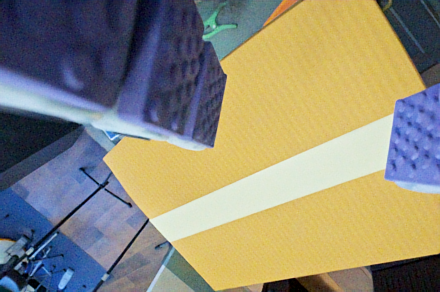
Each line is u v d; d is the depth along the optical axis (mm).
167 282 426
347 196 253
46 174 2442
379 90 200
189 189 316
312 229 286
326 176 250
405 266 446
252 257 339
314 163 247
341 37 192
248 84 230
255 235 319
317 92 215
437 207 230
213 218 327
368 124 215
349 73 201
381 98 202
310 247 300
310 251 302
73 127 1817
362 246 276
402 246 260
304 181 260
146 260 2616
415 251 258
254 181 279
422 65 721
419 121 62
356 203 254
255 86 229
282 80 220
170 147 293
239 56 221
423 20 443
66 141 1884
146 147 305
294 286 576
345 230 273
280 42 206
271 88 226
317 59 204
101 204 2395
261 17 585
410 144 65
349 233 273
